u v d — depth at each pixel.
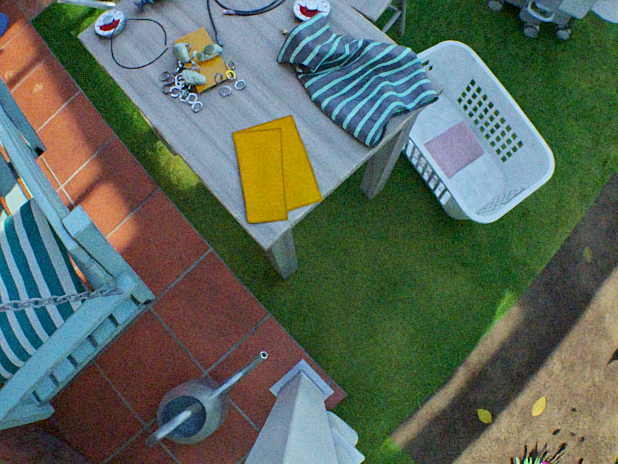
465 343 1.552
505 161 1.630
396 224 1.639
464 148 1.667
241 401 1.512
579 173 1.671
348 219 1.642
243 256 1.615
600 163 1.694
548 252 1.617
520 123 1.458
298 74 0.935
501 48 1.787
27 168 0.692
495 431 1.484
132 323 1.566
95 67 1.780
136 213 1.646
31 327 1.007
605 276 1.597
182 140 0.913
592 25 1.849
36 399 1.068
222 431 1.489
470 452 1.469
